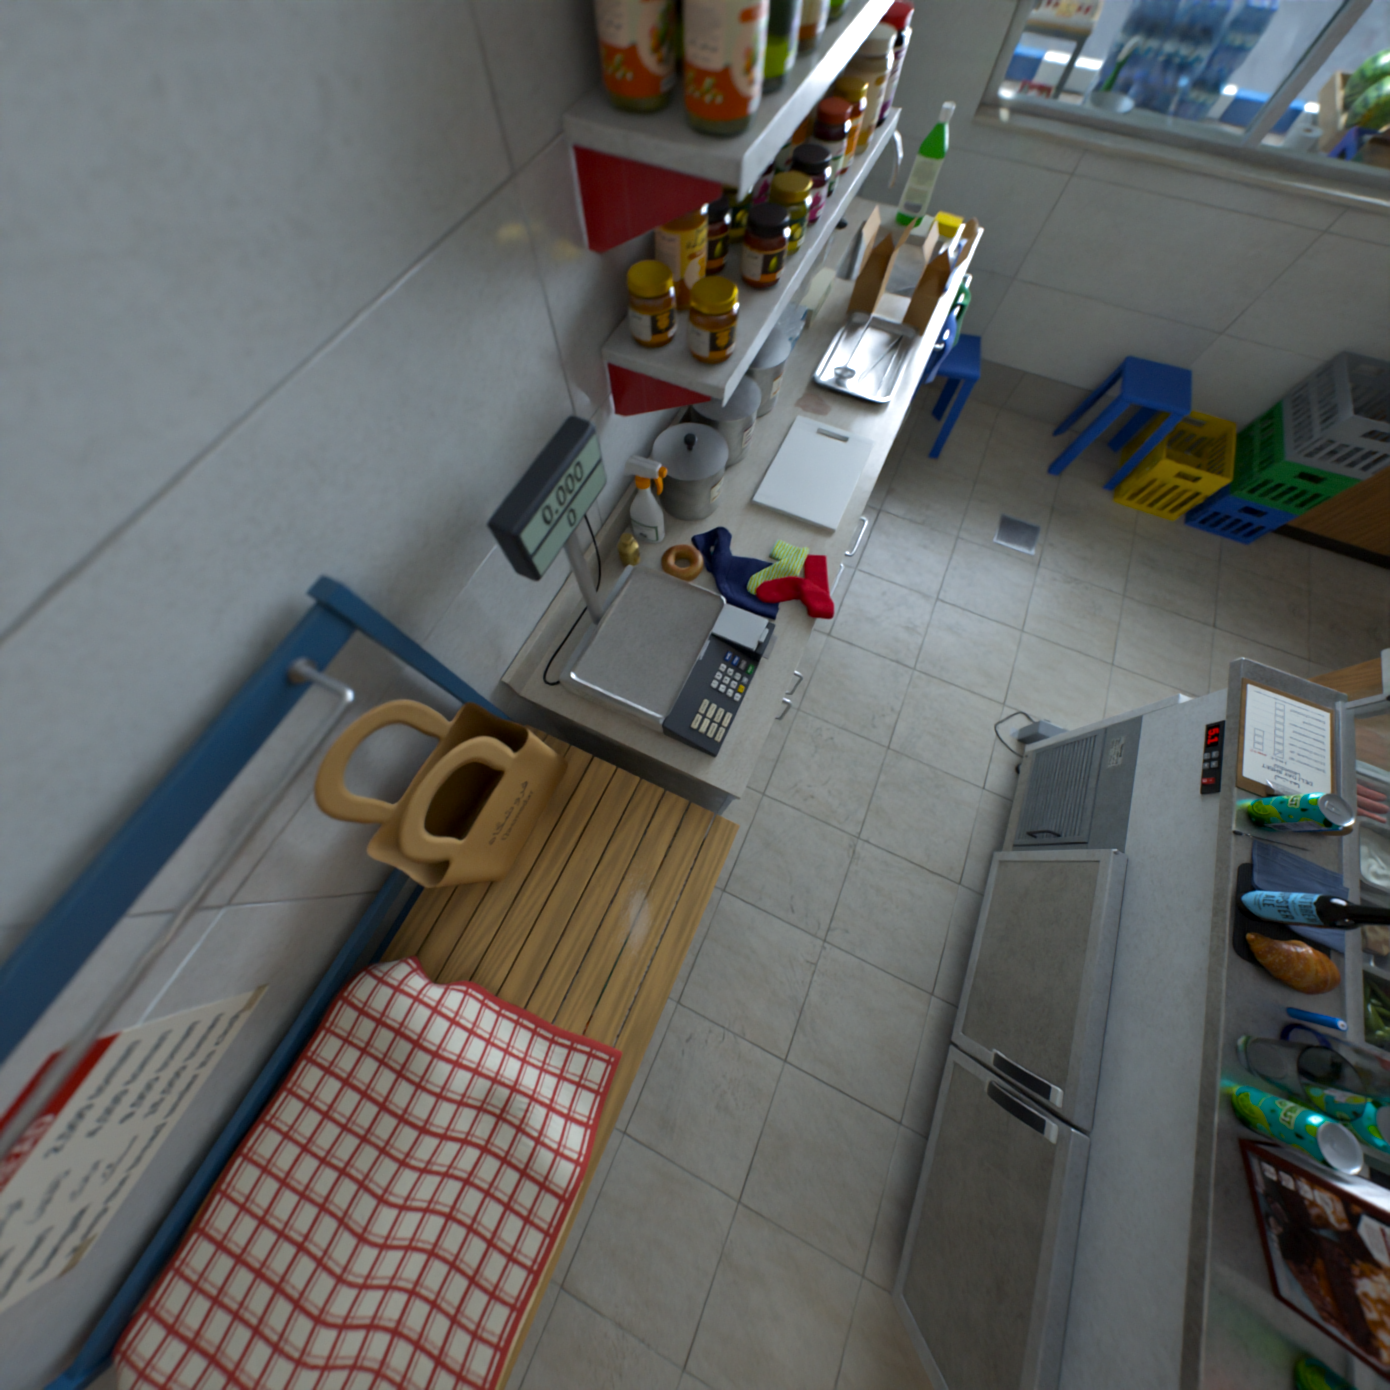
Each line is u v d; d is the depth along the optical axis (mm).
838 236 1575
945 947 1629
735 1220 1376
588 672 917
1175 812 1096
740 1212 1383
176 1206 658
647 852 921
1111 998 1054
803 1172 1415
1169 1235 788
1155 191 1714
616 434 959
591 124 536
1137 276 1913
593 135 543
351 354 445
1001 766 1854
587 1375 1265
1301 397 1929
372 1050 728
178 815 432
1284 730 987
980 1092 1241
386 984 762
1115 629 2071
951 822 1777
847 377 1295
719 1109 1469
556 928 873
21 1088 442
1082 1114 978
